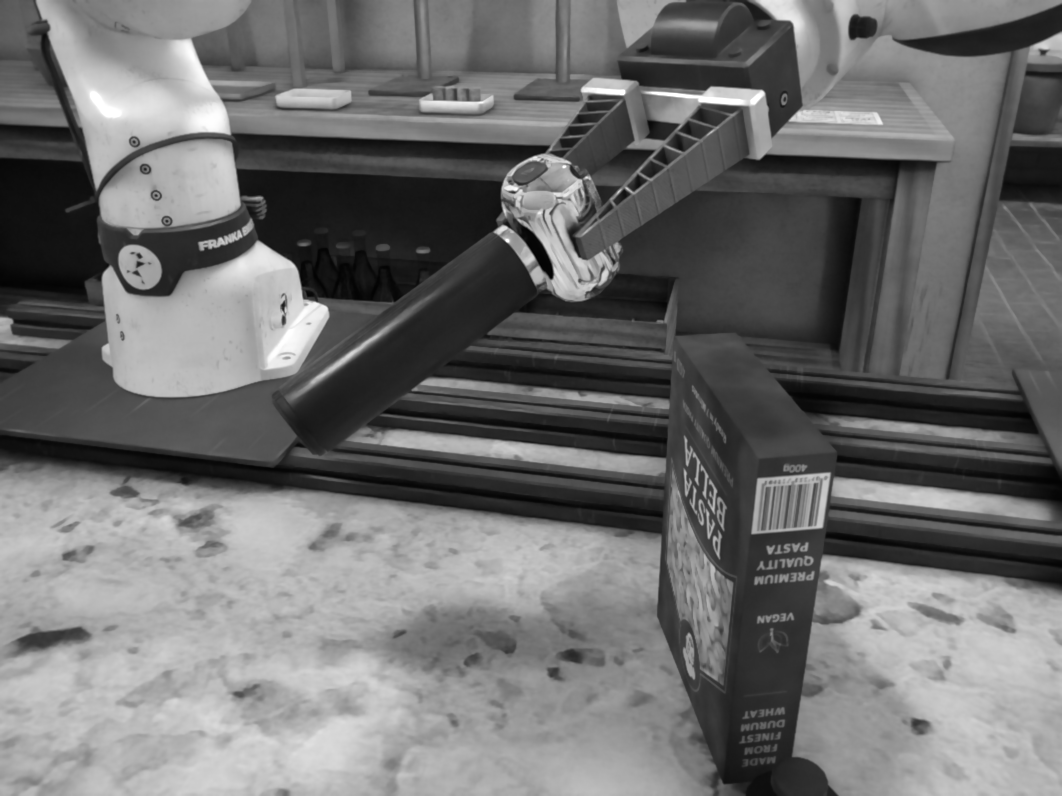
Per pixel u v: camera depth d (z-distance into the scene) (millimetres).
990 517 658
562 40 2124
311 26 2458
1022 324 3183
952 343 2456
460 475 715
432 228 2624
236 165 2014
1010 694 552
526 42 2362
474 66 2414
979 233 2317
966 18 470
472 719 538
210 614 621
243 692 558
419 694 556
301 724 536
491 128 1820
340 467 738
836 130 1729
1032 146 4310
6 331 1047
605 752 516
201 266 788
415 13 2169
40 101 2063
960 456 734
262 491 753
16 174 2831
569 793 492
